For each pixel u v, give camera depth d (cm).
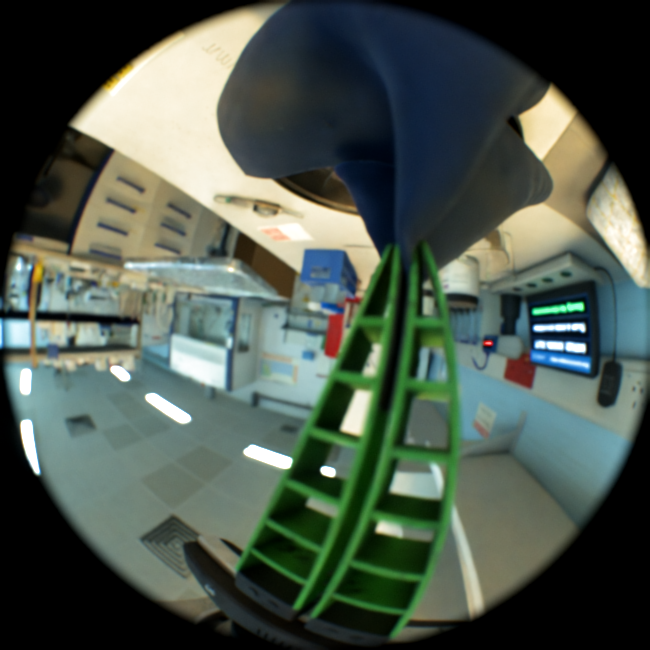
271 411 395.7
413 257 5.9
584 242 10.2
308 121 7.3
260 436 293.0
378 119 6.9
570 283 17.9
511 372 44.6
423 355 148.8
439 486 34.0
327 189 15.6
